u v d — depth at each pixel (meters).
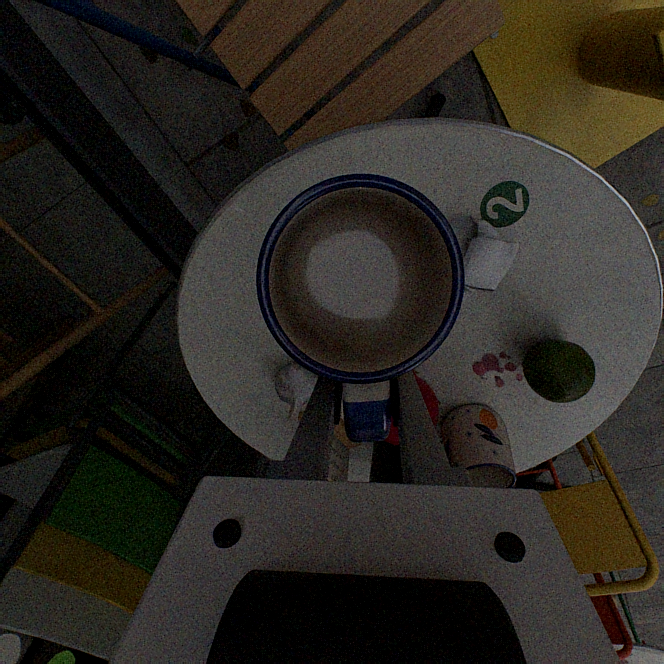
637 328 0.423
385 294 0.220
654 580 0.657
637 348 0.440
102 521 0.834
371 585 0.062
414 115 0.954
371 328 0.220
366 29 0.486
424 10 0.828
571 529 0.749
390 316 0.220
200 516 0.087
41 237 1.245
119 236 1.223
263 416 0.568
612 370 0.464
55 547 0.748
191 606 0.070
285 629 0.054
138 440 1.101
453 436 0.491
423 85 0.519
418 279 0.210
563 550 0.080
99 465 0.900
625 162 0.987
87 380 1.681
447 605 0.058
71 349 1.433
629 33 0.685
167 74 0.935
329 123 0.557
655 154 0.971
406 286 0.217
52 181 1.124
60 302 1.412
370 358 0.166
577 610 0.069
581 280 0.391
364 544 0.081
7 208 1.189
